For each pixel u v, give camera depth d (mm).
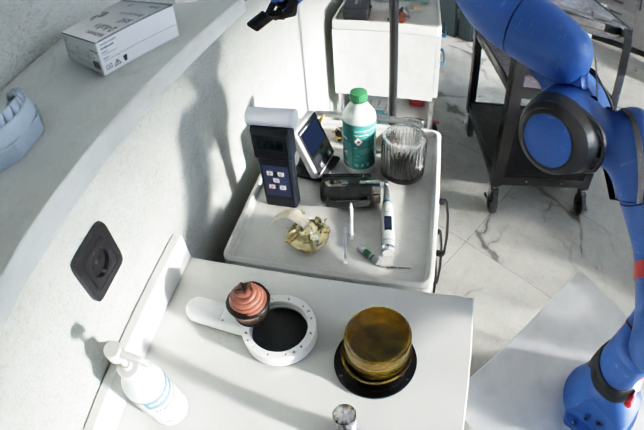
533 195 2056
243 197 1040
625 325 545
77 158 203
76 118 234
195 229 815
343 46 1610
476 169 2212
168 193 701
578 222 1907
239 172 996
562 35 418
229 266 748
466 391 561
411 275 795
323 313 673
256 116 784
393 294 688
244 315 604
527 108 462
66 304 465
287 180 875
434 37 1487
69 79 283
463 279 1751
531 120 457
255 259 826
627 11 3164
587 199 2011
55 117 241
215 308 663
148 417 557
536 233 1884
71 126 228
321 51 1599
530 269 1749
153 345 644
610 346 571
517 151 2000
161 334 658
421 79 1637
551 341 784
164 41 297
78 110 242
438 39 1490
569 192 2055
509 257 1805
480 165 2232
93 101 247
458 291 1713
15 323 369
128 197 588
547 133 439
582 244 1810
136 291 631
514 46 474
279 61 1151
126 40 270
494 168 1844
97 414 497
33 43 341
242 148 993
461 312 653
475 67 2158
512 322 1584
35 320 405
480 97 2712
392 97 1331
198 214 820
